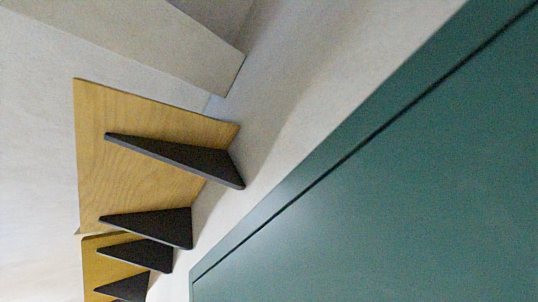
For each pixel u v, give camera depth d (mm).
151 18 351
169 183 421
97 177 317
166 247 601
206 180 481
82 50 522
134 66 607
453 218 88
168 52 407
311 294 140
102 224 433
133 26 349
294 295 153
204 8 567
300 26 280
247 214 256
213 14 589
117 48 364
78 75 562
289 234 177
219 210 353
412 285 94
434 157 100
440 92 106
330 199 149
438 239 90
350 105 160
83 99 217
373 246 114
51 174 782
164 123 291
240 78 487
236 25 643
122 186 361
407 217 103
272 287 177
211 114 694
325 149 168
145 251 560
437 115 104
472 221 83
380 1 163
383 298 102
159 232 428
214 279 286
